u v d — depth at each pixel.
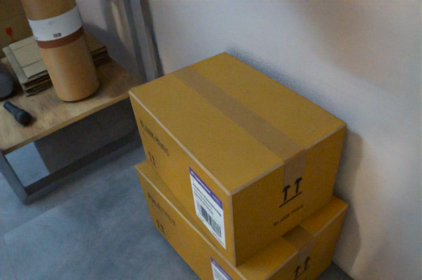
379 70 0.493
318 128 0.545
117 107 1.437
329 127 0.544
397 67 0.466
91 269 0.870
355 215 0.680
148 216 0.990
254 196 0.497
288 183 0.534
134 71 1.394
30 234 0.971
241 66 0.718
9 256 0.916
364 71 0.516
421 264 0.583
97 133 1.314
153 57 1.170
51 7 0.921
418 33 0.419
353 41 0.508
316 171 0.570
